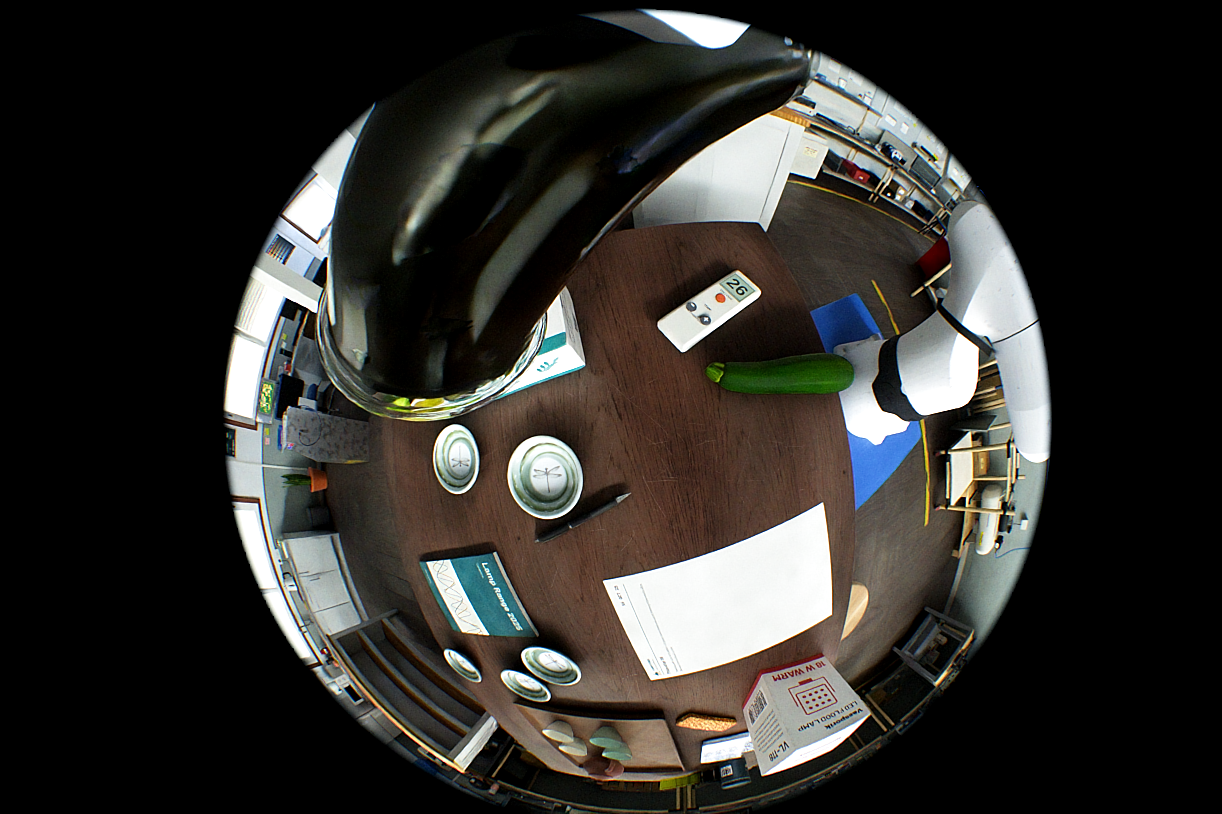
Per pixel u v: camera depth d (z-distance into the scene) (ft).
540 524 0.942
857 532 2.856
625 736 0.677
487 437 1.012
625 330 1.019
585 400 0.993
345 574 3.329
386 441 1.086
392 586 3.384
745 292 0.937
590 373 1.006
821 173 4.046
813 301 3.439
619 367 0.999
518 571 0.920
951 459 2.208
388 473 1.056
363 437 3.758
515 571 0.921
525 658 0.786
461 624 0.868
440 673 2.308
